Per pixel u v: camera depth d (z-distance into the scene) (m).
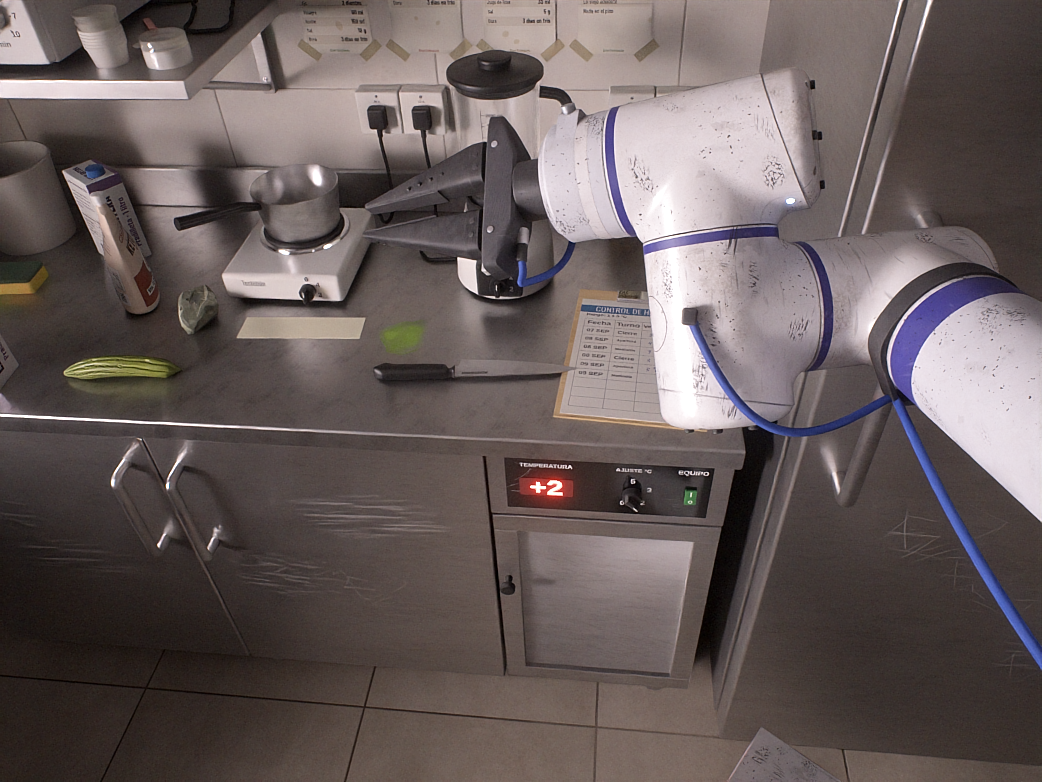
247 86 1.431
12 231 1.562
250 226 1.658
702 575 1.374
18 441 1.315
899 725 1.451
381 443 1.199
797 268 0.568
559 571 1.428
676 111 0.562
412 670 1.848
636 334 1.334
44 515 1.451
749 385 0.560
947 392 0.486
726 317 0.557
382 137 1.599
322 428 1.198
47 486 1.390
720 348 0.559
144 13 1.389
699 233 0.556
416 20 1.438
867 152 0.800
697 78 1.457
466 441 1.177
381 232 0.703
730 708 1.474
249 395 1.260
